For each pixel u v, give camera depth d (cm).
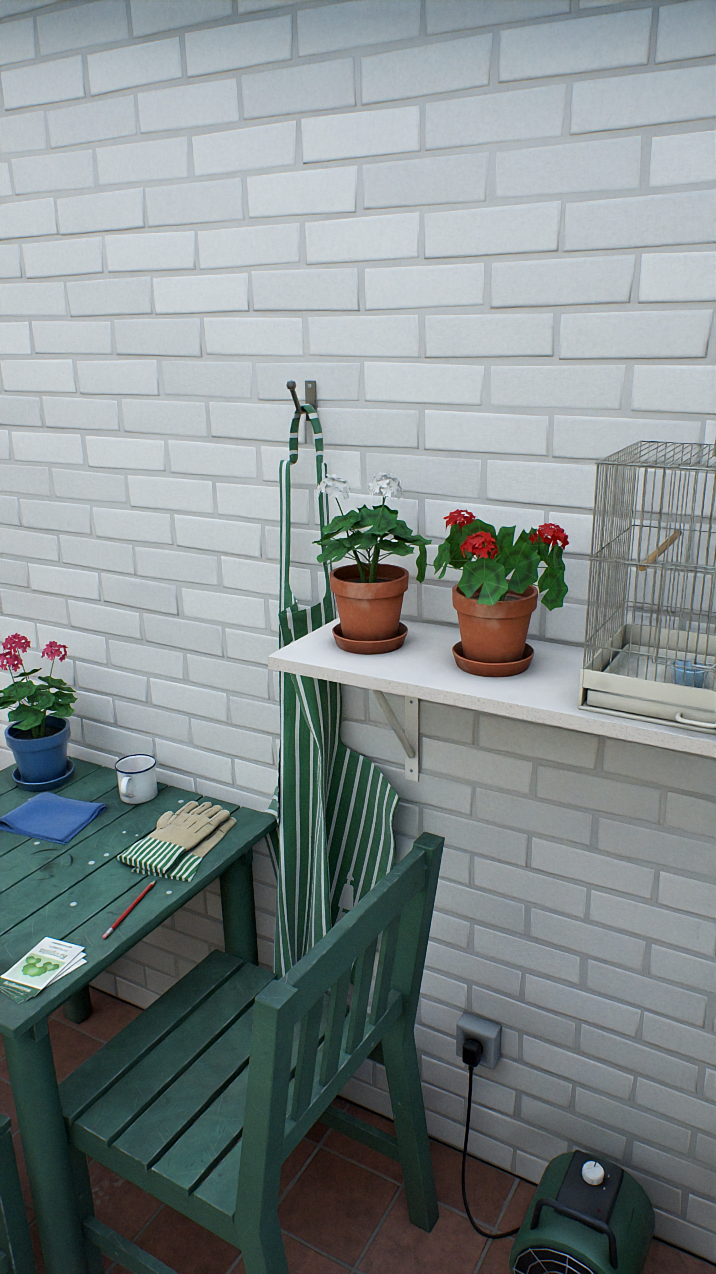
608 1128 179.4
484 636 138.3
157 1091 162.5
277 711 189.1
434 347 148.9
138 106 162.9
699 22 118.2
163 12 154.9
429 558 161.0
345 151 146.5
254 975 190.5
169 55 156.8
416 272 146.8
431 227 143.3
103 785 208.4
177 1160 149.0
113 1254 165.7
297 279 157.4
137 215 169.6
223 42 151.2
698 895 154.9
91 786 208.0
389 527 144.2
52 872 175.9
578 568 148.3
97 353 184.4
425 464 156.2
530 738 161.8
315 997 130.0
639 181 127.4
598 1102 178.6
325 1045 144.0
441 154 139.6
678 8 118.9
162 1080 164.7
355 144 145.4
